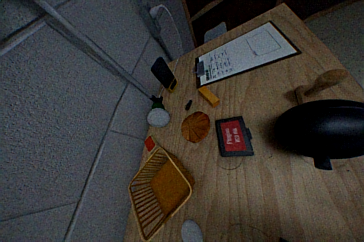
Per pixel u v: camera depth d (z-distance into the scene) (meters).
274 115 0.190
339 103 0.093
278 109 0.190
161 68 0.316
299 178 0.141
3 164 0.124
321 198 0.123
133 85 0.352
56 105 0.175
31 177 0.144
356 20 0.748
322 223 0.115
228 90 0.270
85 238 0.197
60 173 0.175
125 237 0.265
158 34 0.459
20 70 0.140
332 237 0.108
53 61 0.173
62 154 0.179
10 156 0.129
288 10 0.263
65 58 0.189
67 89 0.191
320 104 0.103
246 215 0.157
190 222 0.189
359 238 0.098
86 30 0.223
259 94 0.221
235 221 0.161
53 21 0.173
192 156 0.253
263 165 0.171
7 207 0.123
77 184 0.196
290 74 0.201
